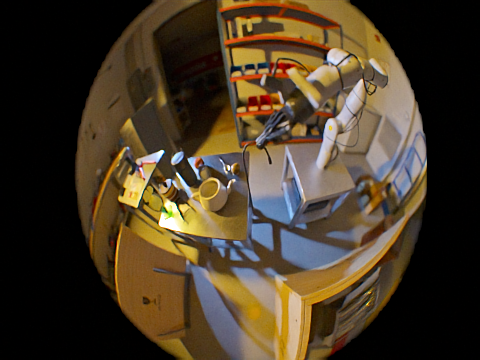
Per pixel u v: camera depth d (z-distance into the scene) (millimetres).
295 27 761
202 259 876
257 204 1197
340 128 474
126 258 235
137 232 984
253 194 1276
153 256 480
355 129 1134
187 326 338
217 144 1946
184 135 2158
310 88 156
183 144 2168
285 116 243
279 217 1080
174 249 919
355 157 1407
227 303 611
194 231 407
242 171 576
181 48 3113
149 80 1018
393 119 483
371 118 916
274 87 196
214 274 788
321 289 170
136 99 1142
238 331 411
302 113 214
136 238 386
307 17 504
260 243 949
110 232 566
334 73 145
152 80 1092
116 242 575
